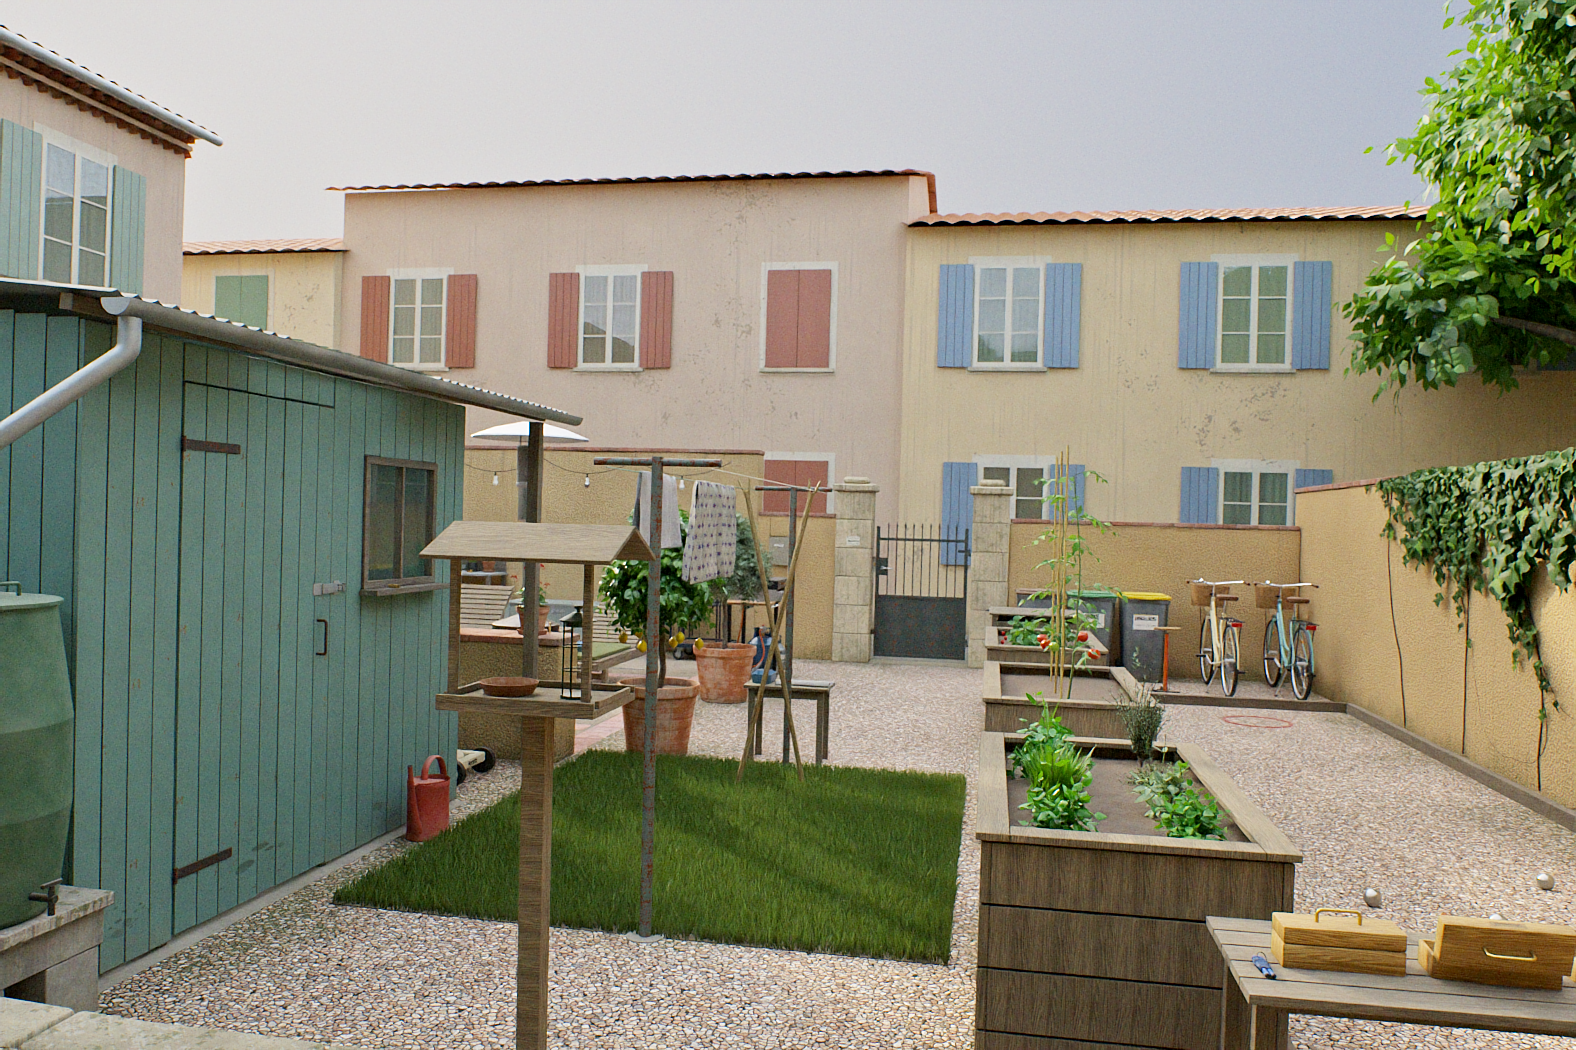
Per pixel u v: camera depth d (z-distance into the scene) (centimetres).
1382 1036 345.0
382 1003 350.6
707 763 692.8
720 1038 334.4
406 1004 350.6
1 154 1144.1
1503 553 681.7
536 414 629.0
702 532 553.9
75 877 347.3
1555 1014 221.5
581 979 374.3
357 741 505.8
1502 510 693.6
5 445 318.6
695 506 541.5
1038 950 301.3
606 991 365.4
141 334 368.7
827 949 403.5
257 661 433.1
